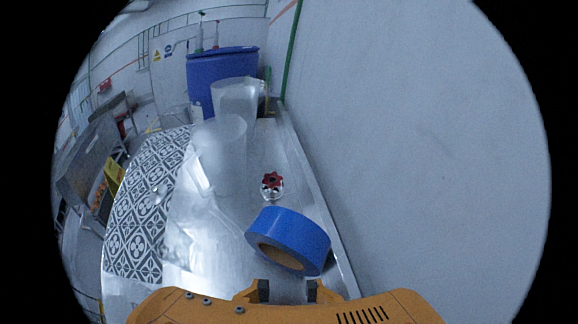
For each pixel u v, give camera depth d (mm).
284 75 583
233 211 328
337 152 325
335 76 283
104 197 639
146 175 323
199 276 223
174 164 373
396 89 156
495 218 57
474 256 74
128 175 301
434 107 113
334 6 199
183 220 283
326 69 310
